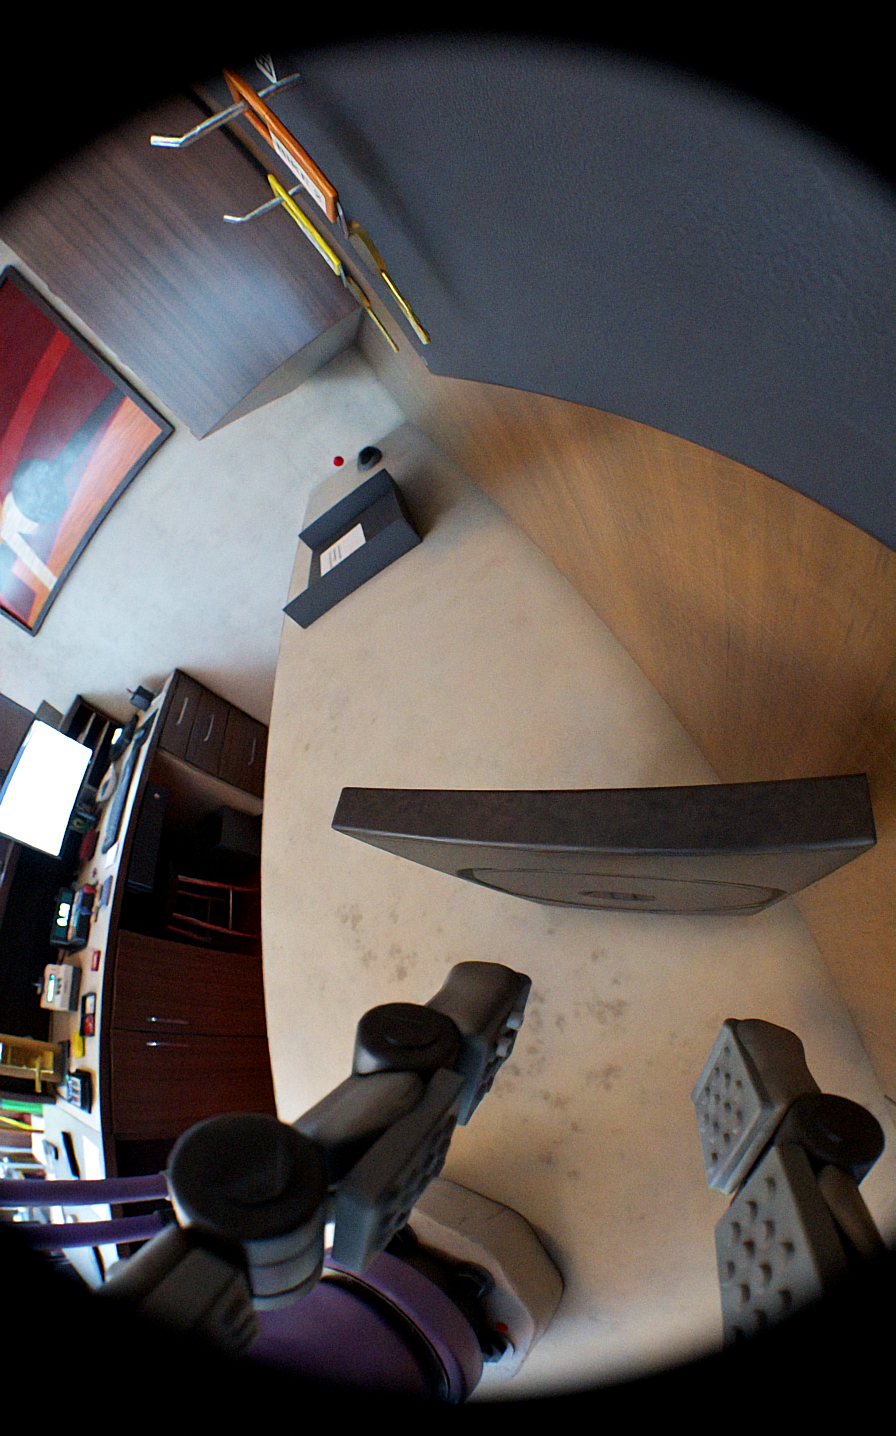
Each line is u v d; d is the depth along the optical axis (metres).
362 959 0.296
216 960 1.116
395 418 1.190
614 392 0.072
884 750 0.066
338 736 0.458
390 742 0.408
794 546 0.068
